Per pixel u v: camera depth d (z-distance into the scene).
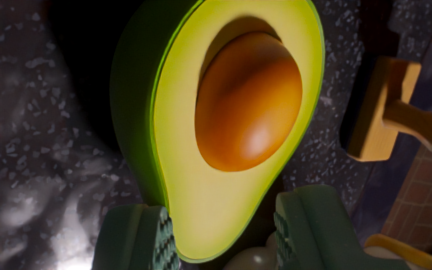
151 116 0.151
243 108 0.153
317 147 0.286
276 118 0.157
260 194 0.195
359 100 0.289
